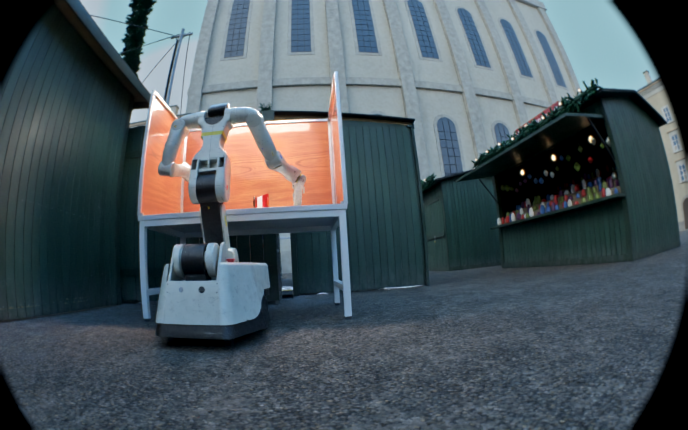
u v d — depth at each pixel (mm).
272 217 2022
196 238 3026
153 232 2991
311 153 2961
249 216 2012
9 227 1241
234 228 2660
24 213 1407
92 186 2337
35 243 1524
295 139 2967
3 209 1178
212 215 1632
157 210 2277
